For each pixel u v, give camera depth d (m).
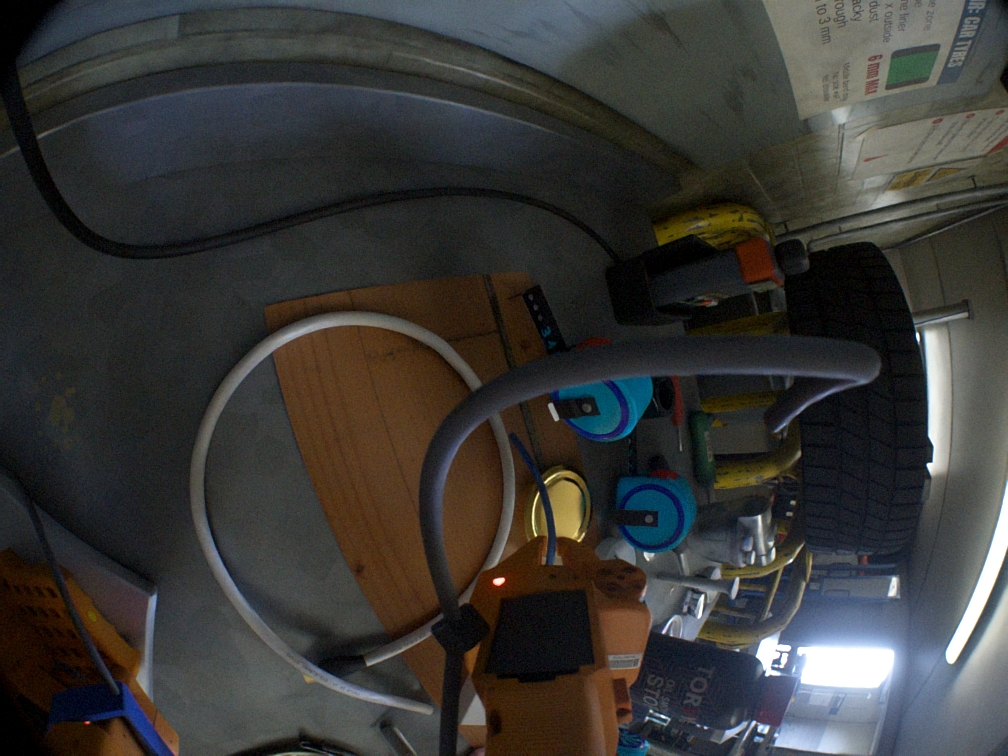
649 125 0.230
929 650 0.844
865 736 2.725
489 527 0.211
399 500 0.176
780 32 0.103
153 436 0.097
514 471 0.230
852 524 0.348
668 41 0.129
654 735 1.662
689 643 0.178
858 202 0.581
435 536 0.061
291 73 0.096
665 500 0.260
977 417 0.907
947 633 0.695
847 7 0.058
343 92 0.119
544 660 0.062
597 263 0.328
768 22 0.098
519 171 0.267
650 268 0.338
